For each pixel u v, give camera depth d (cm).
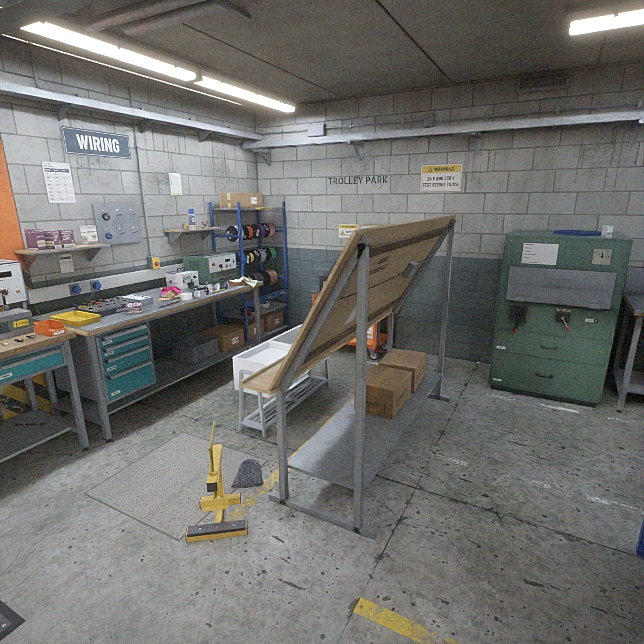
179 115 420.6
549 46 311.5
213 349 440.7
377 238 205.1
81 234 341.7
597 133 366.8
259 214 545.9
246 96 399.5
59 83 319.2
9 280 284.2
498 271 433.6
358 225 492.0
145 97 384.7
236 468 285.0
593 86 359.9
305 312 559.2
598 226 383.7
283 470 242.8
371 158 465.1
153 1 214.8
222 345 448.5
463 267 448.9
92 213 355.0
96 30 241.4
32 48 297.9
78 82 331.2
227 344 451.6
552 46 311.6
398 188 459.7
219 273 471.9
